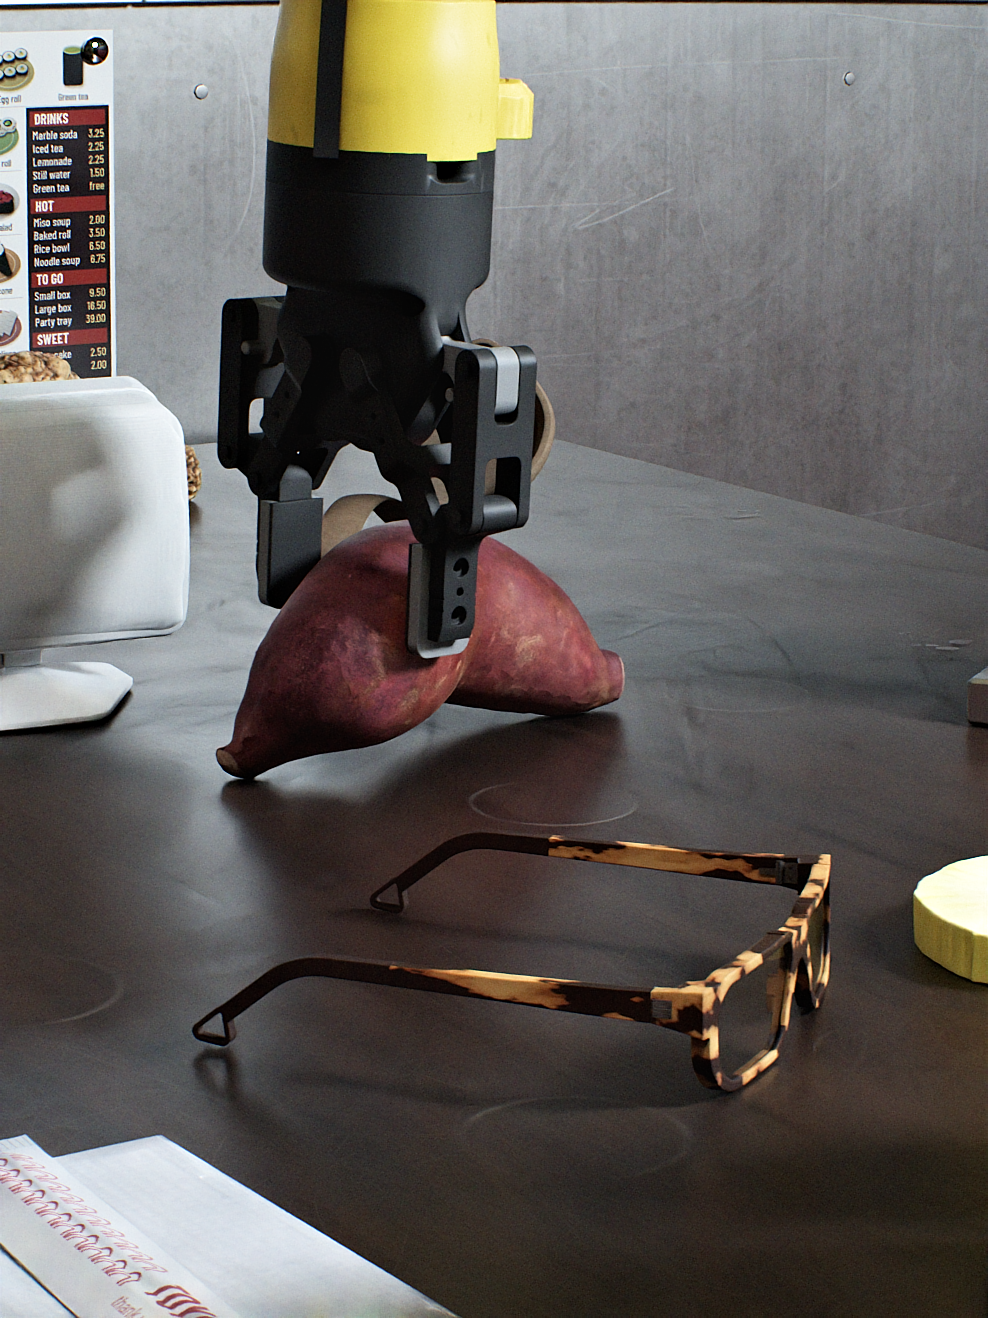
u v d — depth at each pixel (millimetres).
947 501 2081
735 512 1570
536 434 1508
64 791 1057
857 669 1240
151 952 893
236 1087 789
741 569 1431
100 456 1138
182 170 1745
